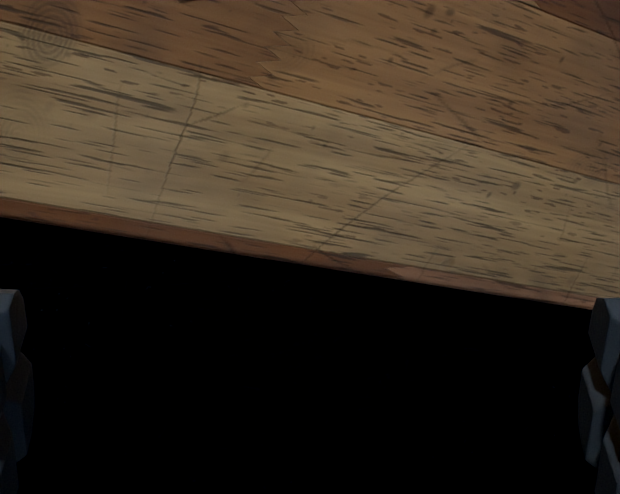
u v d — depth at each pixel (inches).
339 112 12.78
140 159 11.96
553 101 14.20
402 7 12.30
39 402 62.47
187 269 61.59
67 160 11.56
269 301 65.80
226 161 12.48
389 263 14.60
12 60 10.65
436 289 71.78
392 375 74.93
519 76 13.68
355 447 77.79
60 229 56.33
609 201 15.87
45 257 56.92
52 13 10.55
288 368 69.95
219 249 13.20
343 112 12.80
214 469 72.52
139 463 69.04
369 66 12.58
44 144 11.33
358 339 71.27
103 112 11.42
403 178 13.82
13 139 11.14
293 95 12.35
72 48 10.85
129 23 10.97
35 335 59.57
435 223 14.55
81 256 57.88
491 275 15.66
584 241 16.15
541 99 14.08
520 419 84.95
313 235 13.72
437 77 13.12
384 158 13.49
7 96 10.84
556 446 89.61
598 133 14.93
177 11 11.12
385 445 79.21
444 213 14.51
